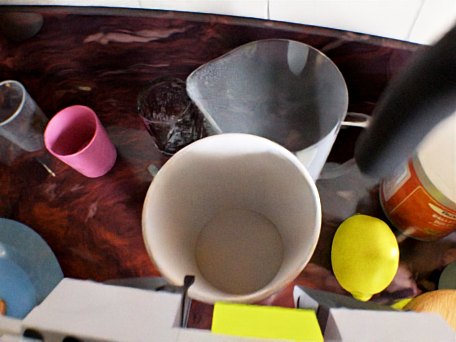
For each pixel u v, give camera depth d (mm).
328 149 505
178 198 201
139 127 543
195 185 208
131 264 468
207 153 189
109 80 570
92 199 506
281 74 465
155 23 424
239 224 249
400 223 438
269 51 429
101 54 507
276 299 438
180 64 493
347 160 497
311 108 520
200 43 443
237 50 440
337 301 149
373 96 459
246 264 238
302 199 182
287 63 442
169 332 102
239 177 215
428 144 344
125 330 100
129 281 147
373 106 479
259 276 235
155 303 118
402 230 448
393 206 432
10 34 499
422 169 336
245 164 201
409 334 112
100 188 511
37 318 99
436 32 349
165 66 504
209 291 186
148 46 469
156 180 174
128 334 99
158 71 519
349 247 391
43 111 572
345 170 492
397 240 451
